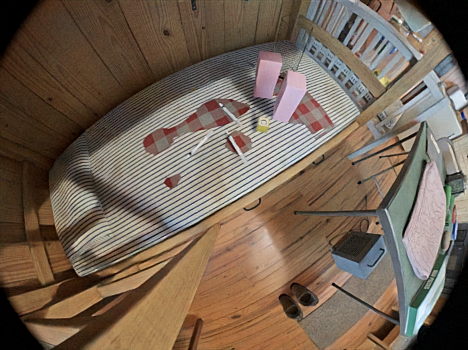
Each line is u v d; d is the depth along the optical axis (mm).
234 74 688
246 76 685
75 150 515
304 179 990
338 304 737
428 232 202
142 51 539
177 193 550
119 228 511
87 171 519
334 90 676
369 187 968
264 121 567
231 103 646
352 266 621
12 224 225
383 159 1030
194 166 573
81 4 172
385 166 1013
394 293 678
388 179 982
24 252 237
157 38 521
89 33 298
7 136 245
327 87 680
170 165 577
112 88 610
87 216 442
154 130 619
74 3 148
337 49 580
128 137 609
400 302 187
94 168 574
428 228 206
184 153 588
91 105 597
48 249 394
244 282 830
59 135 561
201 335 713
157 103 649
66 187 453
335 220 916
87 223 433
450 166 279
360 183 945
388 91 440
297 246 883
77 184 466
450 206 186
